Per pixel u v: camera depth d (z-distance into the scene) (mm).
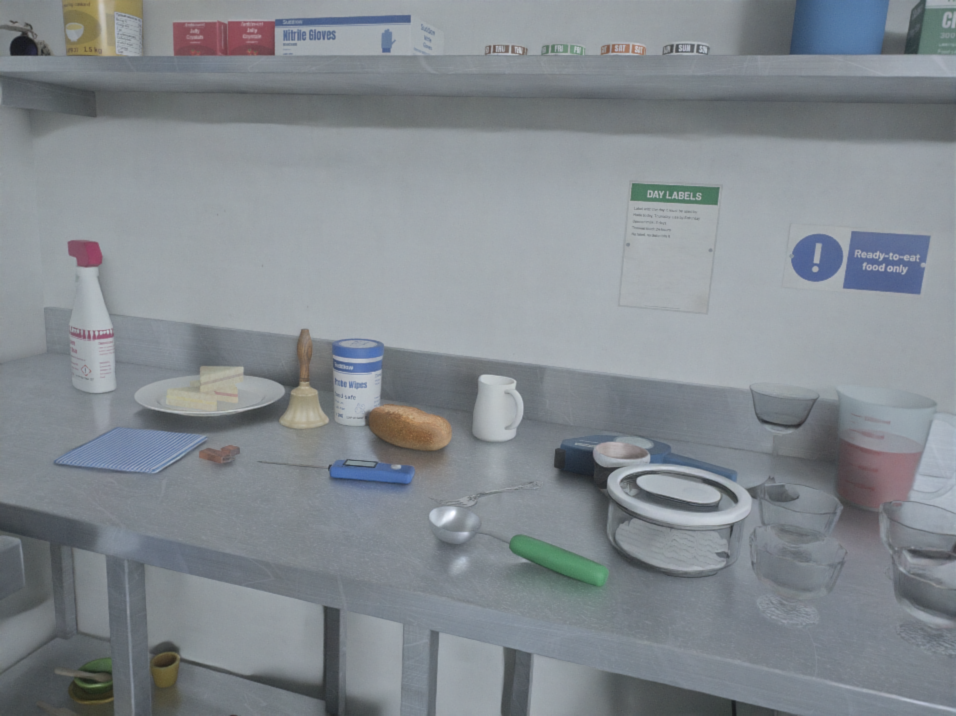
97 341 1373
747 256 1223
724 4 1164
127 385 1457
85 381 1391
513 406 1237
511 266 1346
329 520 924
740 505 833
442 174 1352
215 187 1498
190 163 1505
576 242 1303
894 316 1175
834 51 971
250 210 1484
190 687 1634
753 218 1210
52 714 1530
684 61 959
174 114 1495
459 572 815
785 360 1236
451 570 818
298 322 1499
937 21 950
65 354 1669
